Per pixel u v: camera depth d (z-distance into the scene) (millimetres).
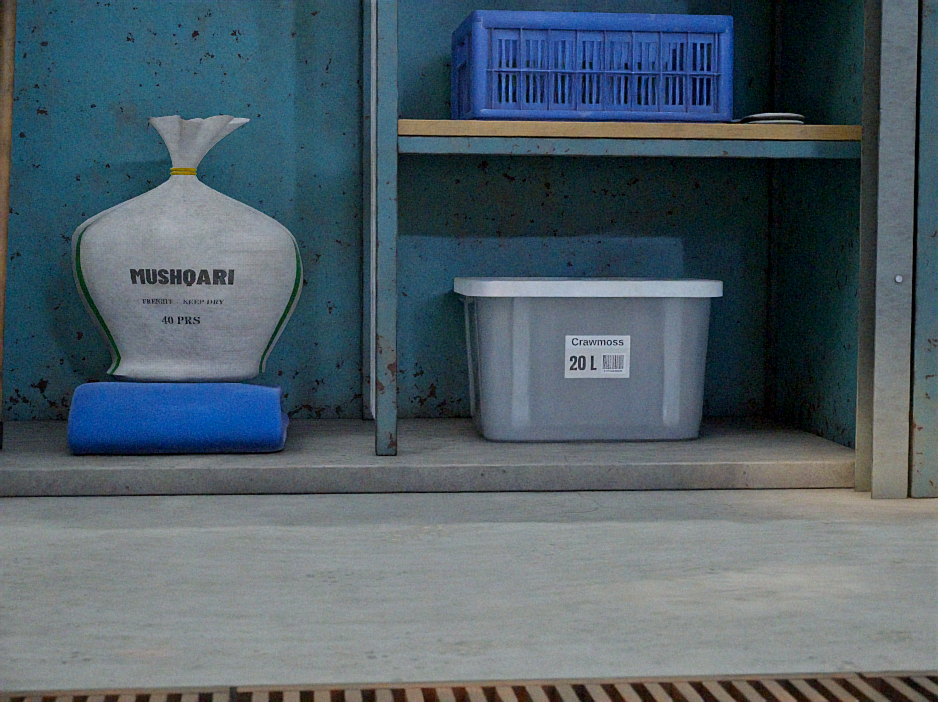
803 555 1869
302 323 2899
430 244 2913
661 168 2948
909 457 2298
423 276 2915
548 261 2937
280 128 2873
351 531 2009
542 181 2927
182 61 2849
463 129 2392
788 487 2373
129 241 2468
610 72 2515
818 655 1413
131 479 2275
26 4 2816
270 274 2500
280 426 2413
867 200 2327
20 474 2259
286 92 2870
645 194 2947
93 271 2482
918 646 1447
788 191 2897
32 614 1553
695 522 2087
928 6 2251
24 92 2824
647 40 2526
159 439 2382
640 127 2419
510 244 2928
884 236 2262
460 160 2909
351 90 2882
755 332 2984
